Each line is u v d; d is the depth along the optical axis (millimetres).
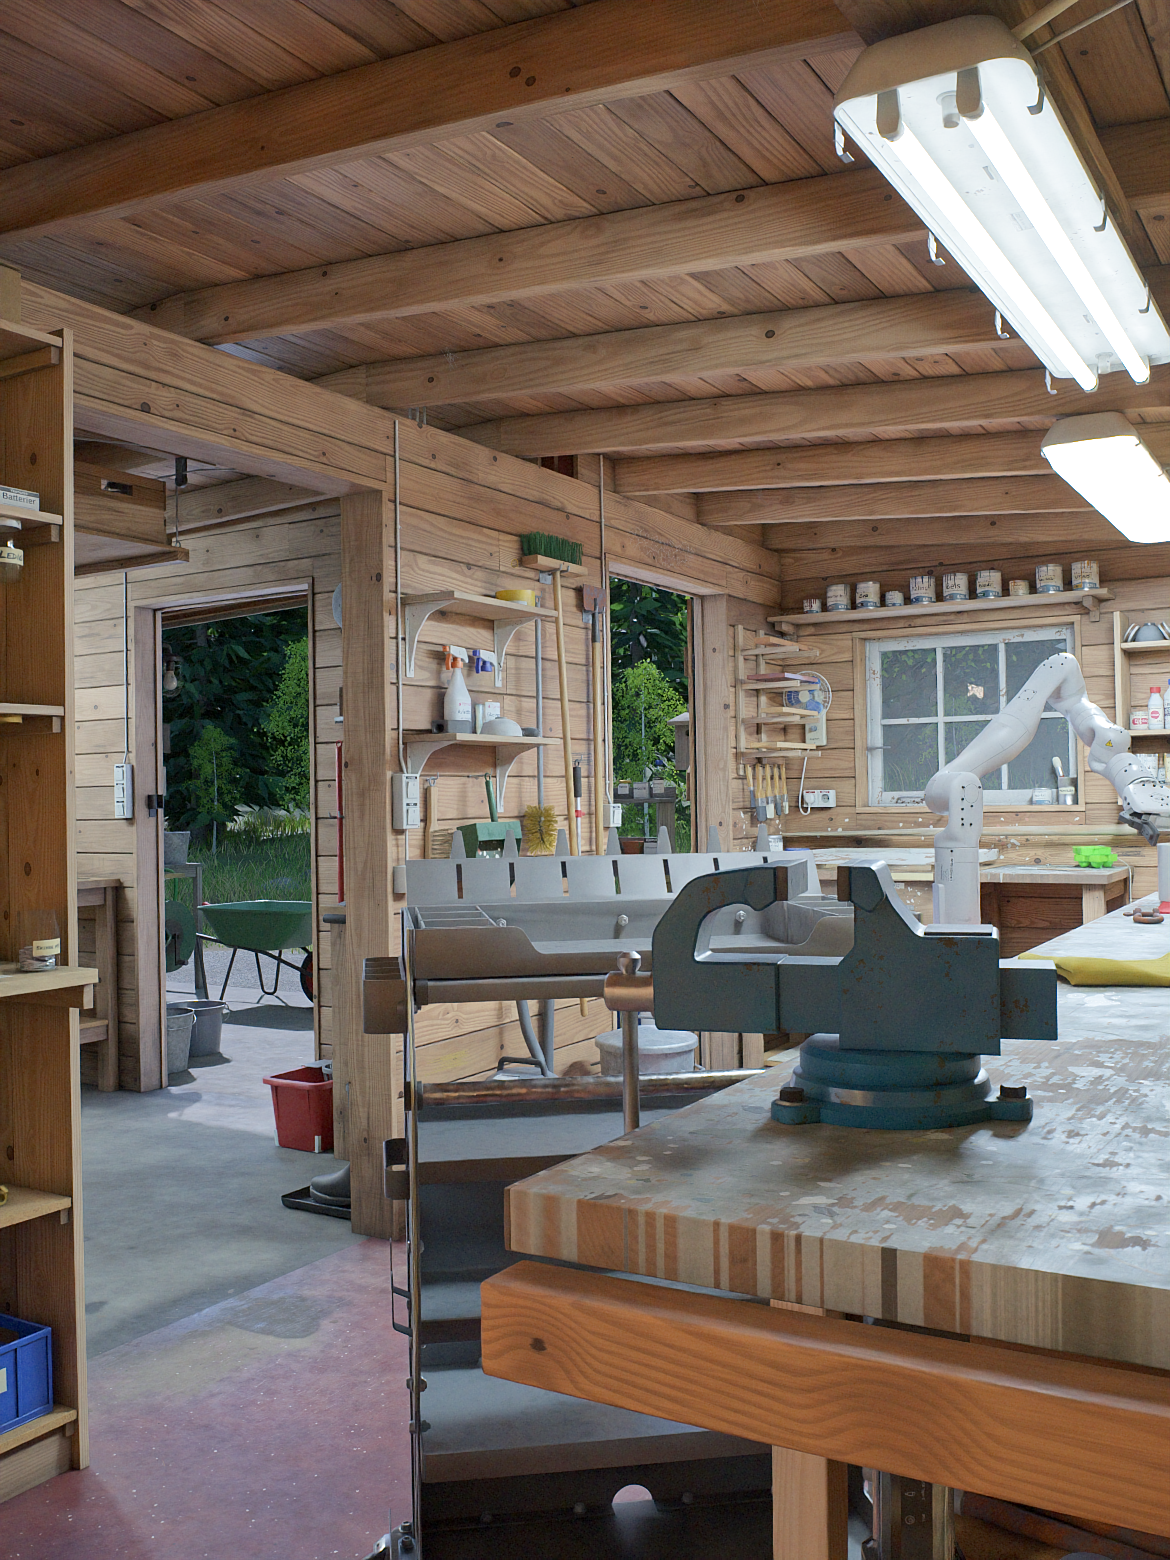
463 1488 1986
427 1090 1560
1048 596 5278
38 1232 2447
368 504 3703
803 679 5618
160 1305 3194
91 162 2366
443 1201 1996
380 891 3676
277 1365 2844
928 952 895
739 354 3163
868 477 4368
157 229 2782
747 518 5304
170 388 3051
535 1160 1662
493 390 3522
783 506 5226
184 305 3178
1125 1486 540
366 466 3633
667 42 1777
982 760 2933
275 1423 2574
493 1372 700
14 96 2196
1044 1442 557
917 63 1527
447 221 2672
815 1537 1027
